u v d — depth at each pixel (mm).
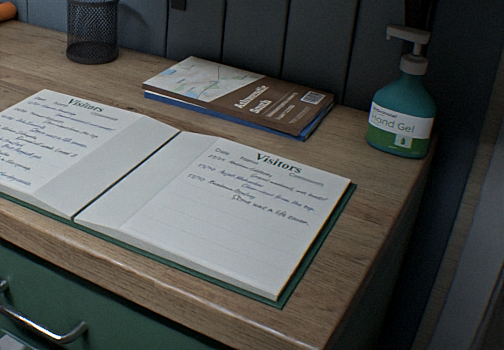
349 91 896
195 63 985
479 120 797
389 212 661
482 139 809
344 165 749
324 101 867
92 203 670
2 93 927
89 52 1064
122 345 663
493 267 837
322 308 535
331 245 614
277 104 858
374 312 767
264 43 952
